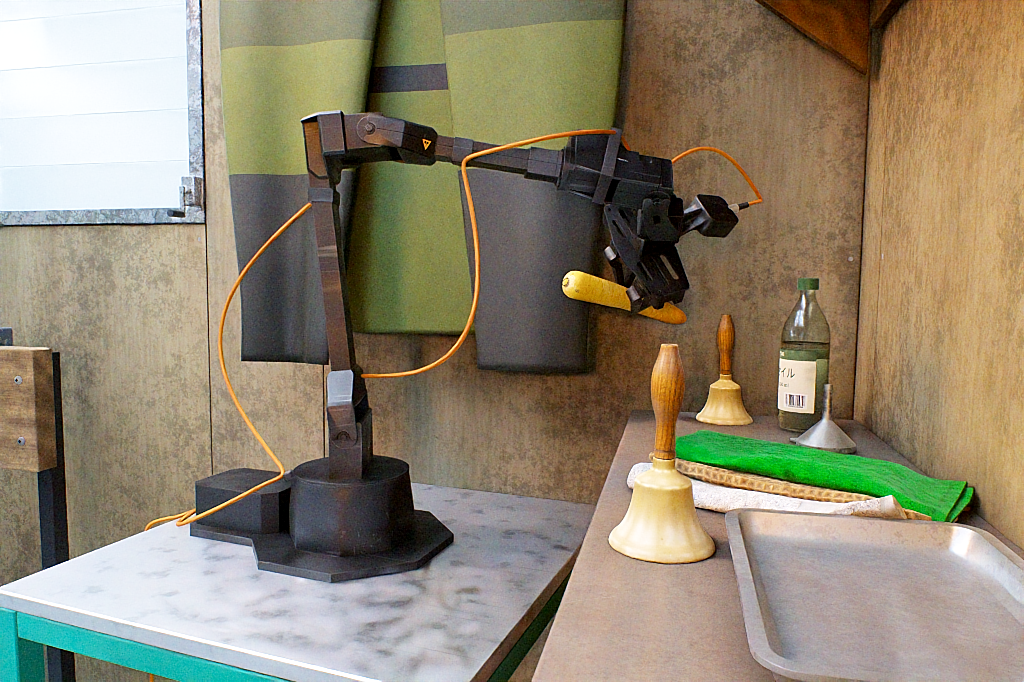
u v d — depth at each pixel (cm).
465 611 63.2
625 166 76.1
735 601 47.6
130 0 142.3
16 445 118.2
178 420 143.2
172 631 58.9
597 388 123.9
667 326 120.4
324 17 112.8
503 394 127.7
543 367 105.6
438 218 115.1
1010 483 60.3
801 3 105.4
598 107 103.6
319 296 113.9
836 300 114.2
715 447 74.4
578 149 76.5
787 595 47.8
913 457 85.3
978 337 67.8
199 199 136.5
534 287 105.8
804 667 34.6
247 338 117.7
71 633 63.1
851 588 49.0
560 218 104.7
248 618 61.4
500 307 108.8
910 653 40.3
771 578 50.6
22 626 65.4
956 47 75.2
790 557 54.5
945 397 75.7
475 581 69.5
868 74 110.5
